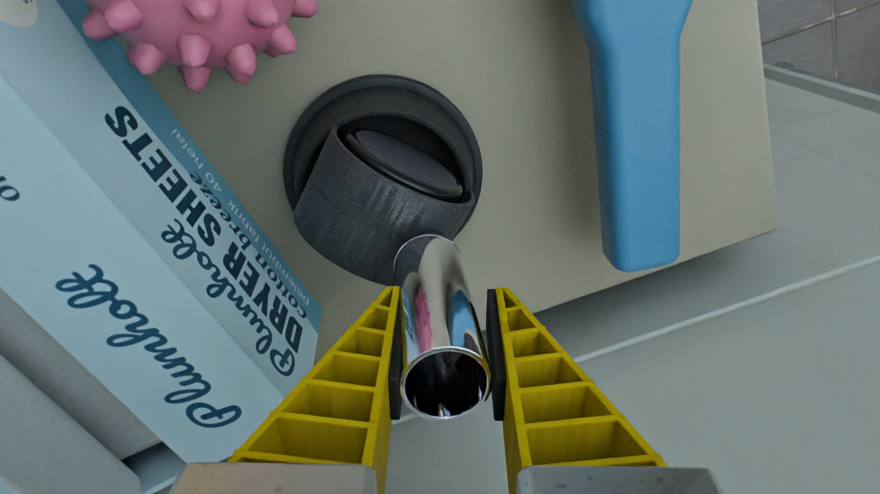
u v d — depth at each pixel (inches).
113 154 6.04
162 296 6.13
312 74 7.67
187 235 6.60
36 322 6.57
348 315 9.29
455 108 7.81
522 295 9.43
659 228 7.50
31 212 5.62
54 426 5.96
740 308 9.42
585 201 8.81
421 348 4.46
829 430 7.13
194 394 6.70
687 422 7.92
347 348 4.79
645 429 8.05
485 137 8.25
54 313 6.10
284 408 3.99
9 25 5.49
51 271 5.90
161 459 7.73
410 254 5.90
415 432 9.49
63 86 5.81
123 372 6.49
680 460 7.47
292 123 7.92
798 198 11.34
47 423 5.88
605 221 7.73
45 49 5.83
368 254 6.53
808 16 39.28
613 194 7.32
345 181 6.38
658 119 6.87
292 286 8.57
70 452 5.89
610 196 7.39
